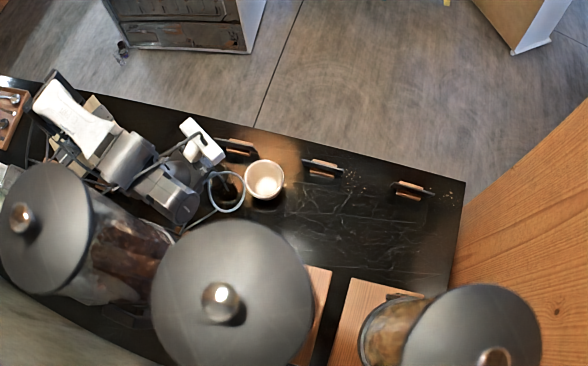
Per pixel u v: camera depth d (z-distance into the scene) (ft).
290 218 3.016
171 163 2.117
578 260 1.464
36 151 3.232
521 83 6.672
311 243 2.954
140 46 6.770
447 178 3.105
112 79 6.769
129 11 5.823
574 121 1.767
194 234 1.053
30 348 1.640
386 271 2.881
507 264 2.277
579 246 1.488
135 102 3.362
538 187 2.101
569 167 1.755
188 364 0.941
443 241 2.945
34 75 6.922
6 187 2.834
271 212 3.032
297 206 3.045
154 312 0.985
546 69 6.801
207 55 6.868
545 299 1.668
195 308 0.968
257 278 0.994
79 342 2.322
